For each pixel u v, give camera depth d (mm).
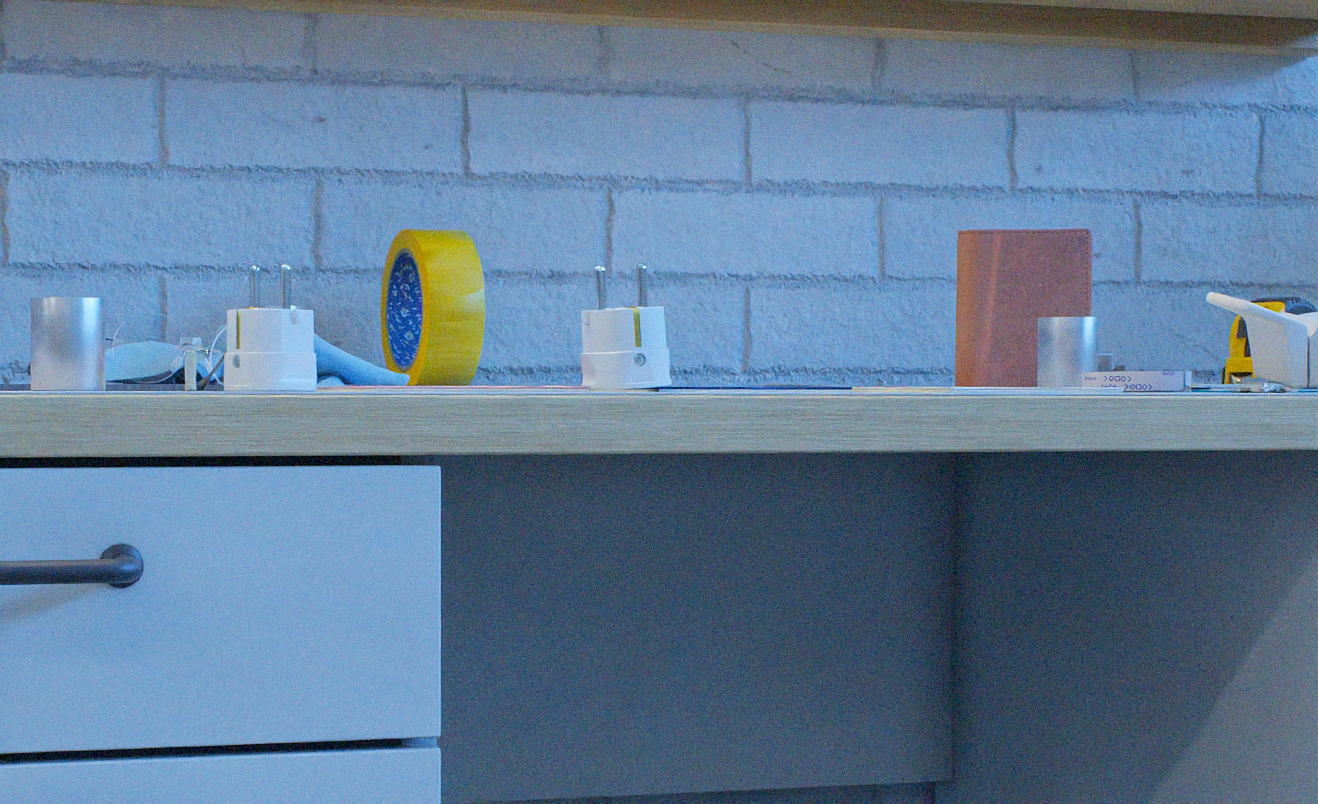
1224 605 1546
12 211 1739
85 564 1157
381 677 1240
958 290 1673
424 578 1244
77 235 1752
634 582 1814
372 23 1805
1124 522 1656
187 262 1774
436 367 1704
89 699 1200
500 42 1832
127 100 1758
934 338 1939
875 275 1923
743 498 1835
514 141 1838
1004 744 1815
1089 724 1701
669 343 1878
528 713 1795
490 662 1786
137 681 1206
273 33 1785
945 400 1317
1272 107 2014
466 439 1245
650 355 1310
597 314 1310
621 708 1815
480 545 1780
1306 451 1464
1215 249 2004
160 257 1769
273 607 1223
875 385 1926
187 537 1210
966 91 1938
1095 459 1690
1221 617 1549
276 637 1224
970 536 1861
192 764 1215
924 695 1882
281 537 1223
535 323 1848
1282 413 1374
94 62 1751
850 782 1868
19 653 1190
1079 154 1967
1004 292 1663
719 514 1830
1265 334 1426
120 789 1206
